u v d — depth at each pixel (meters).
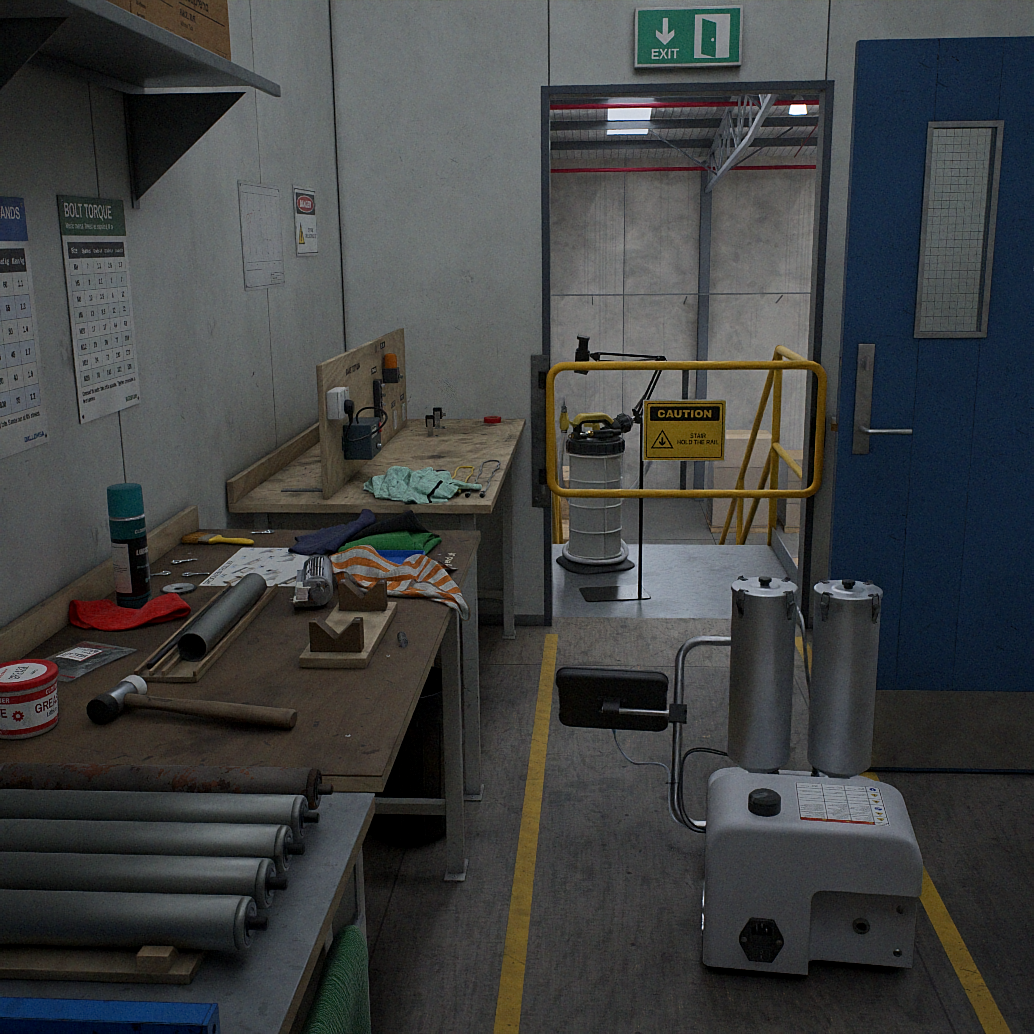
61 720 1.683
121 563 2.155
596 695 2.985
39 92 2.041
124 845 1.234
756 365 4.388
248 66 3.260
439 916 2.704
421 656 1.927
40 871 1.173
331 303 4.291
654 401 4.459
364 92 4.294
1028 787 3.303
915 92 2.964
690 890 2.800
